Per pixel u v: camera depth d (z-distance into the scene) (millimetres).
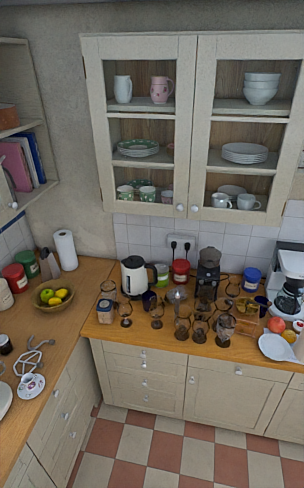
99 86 1007
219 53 885
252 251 1659
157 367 1502
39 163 1514
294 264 1328
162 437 1788
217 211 1199
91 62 968
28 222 1876
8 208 1219
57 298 1517
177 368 1459
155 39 896
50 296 1535
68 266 1784
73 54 1258
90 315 1495
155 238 1741
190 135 1043
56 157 1564
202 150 1065
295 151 1005
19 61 1296
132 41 911
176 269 1624
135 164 1151
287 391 1388
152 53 919
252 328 1352
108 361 1549
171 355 1403
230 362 1343
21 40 1217
